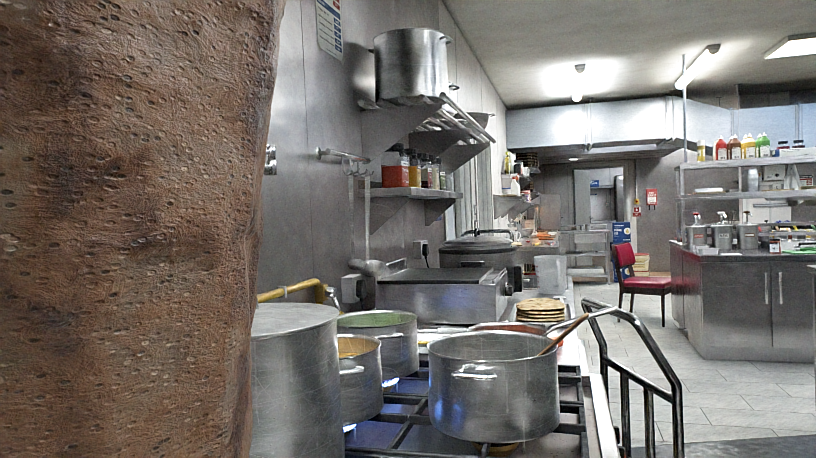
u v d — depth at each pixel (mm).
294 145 1601
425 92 2049
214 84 198
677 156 10554
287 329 760
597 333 2294
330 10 1879
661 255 10697
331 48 1876
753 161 5183
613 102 7249
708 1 3940
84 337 169
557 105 7722
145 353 184
